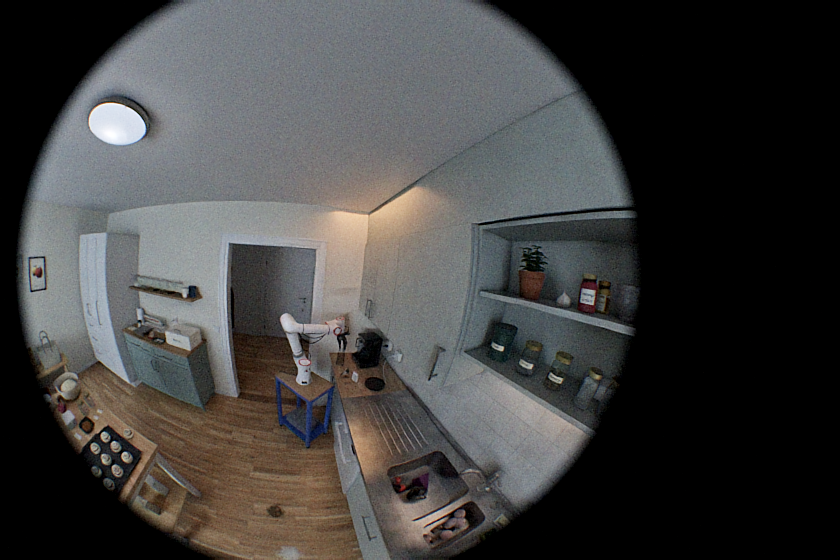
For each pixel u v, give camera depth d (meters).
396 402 1.076
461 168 0.555
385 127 0.531
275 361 2.919
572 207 0.123
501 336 0.422
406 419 0.879
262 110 0.458
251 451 1.033
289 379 1.416
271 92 0.370
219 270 1.670
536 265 0.337
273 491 0.623
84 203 0.601
